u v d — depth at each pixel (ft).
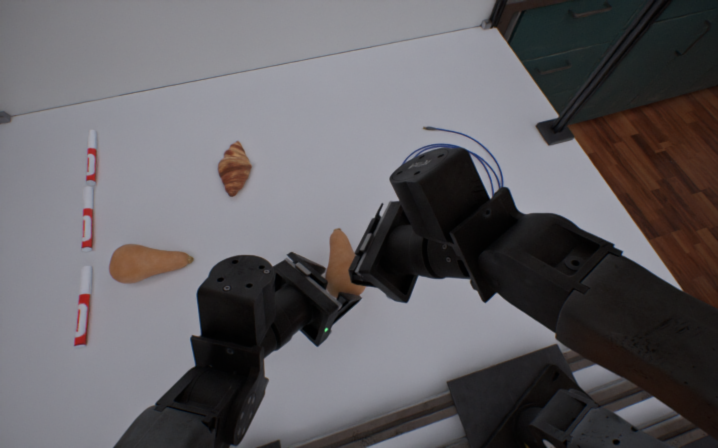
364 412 1.659
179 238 2.041
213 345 0.997
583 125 6.349
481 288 0.912
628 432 0.995
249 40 2.450
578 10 3.598
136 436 0.748
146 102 2.505
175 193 2.175
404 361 1.762
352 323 1.841
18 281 1.914
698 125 6.389
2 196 2.148
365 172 2.266
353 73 2.667
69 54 2.182
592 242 0.724
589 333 0.639
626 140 6.209
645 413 1.674
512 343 1.808
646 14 1.631
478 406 1.572
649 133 6.288
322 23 2.498
